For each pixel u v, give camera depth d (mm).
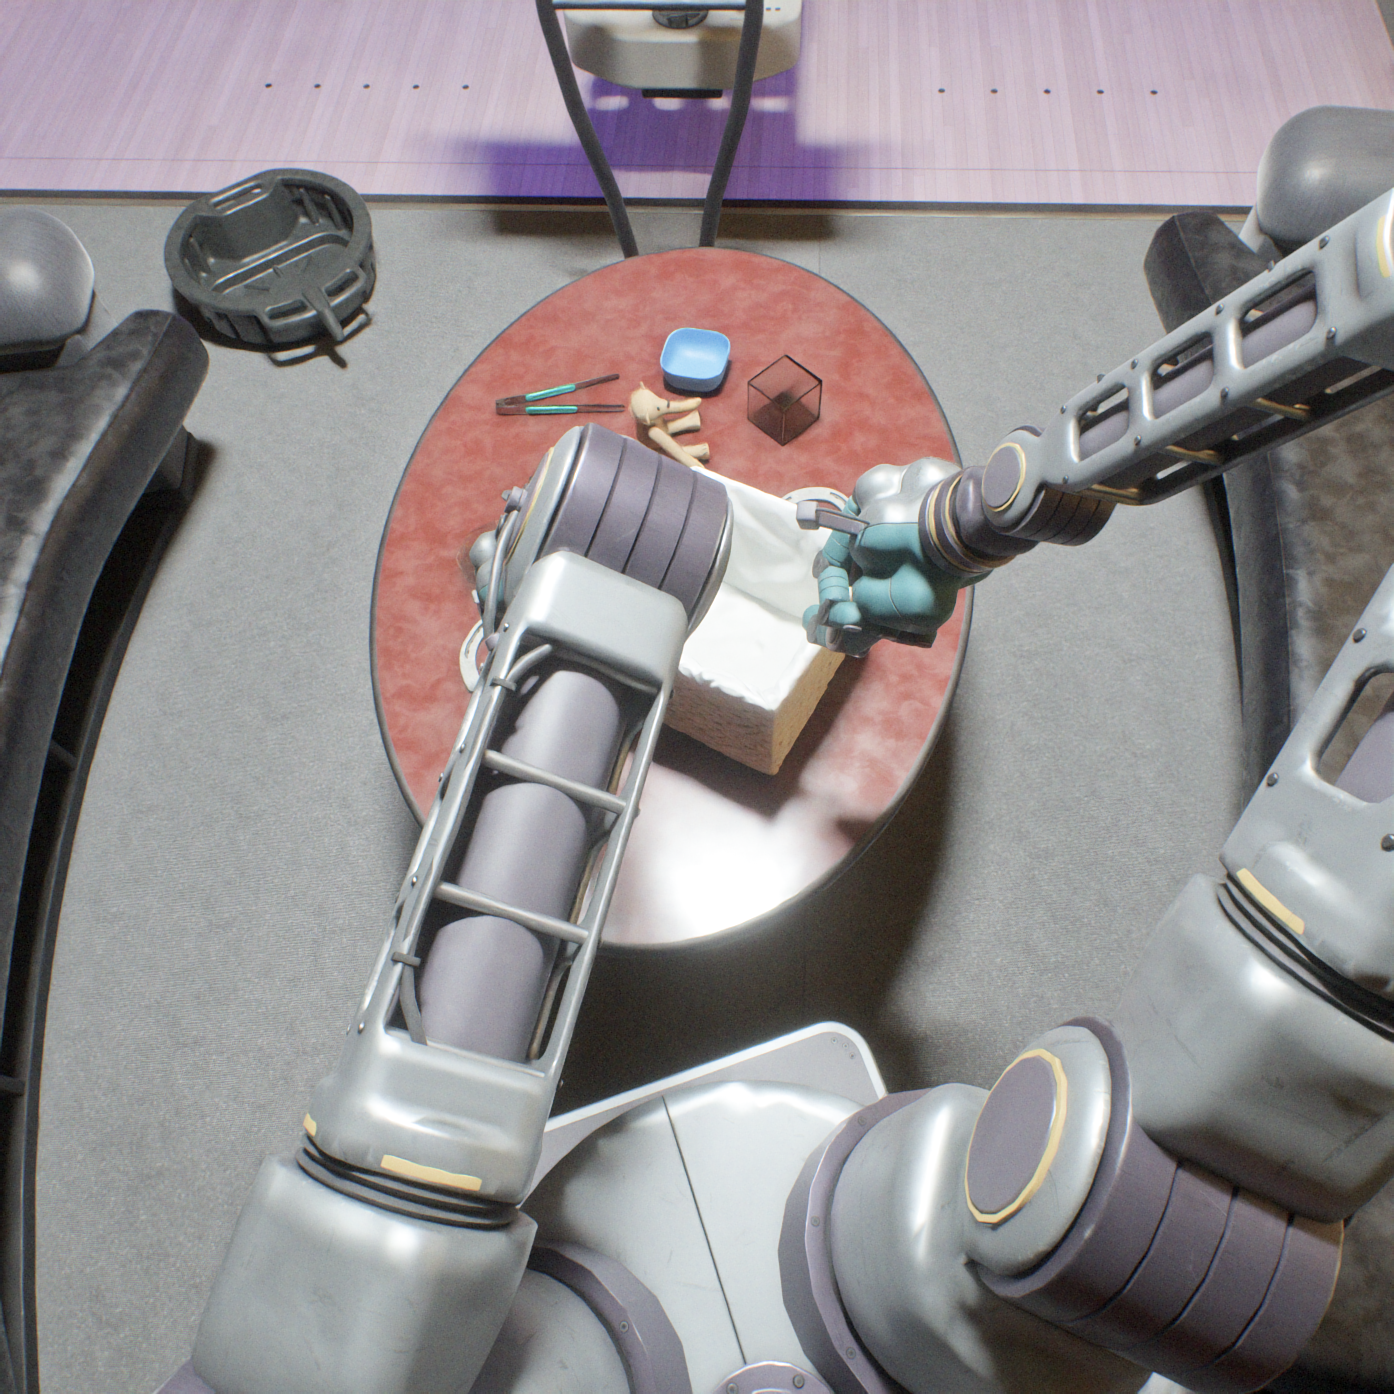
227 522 2244
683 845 1322
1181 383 637
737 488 1311
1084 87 2790
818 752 1373
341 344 2467
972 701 1996
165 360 1896
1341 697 432
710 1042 1733
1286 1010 402
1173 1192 432
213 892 1876
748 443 1607
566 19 2304
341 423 2358
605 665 546
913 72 2842
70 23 3071
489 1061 475
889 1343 561
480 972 485
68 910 1870
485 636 561
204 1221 1637
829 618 982
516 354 1705
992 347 2396
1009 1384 511
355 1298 418
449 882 506
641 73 2313
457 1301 441
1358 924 392
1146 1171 431
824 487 1565
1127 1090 448
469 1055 472
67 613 1724
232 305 2311
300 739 2007
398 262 2584
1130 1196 428
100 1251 1623
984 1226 480
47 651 1670
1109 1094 452
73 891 1885
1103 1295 435
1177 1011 441
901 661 1429
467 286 2539
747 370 1674
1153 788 1906
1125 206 2580
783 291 1749
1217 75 2795
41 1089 1734
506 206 2655
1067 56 2851
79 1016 1785
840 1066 1436
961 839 1875
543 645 532
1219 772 1916
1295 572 1588
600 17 2282
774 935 1809
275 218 2521
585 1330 575
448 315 2498
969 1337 513
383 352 2451
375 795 1950
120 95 2911
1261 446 647
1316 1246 435
